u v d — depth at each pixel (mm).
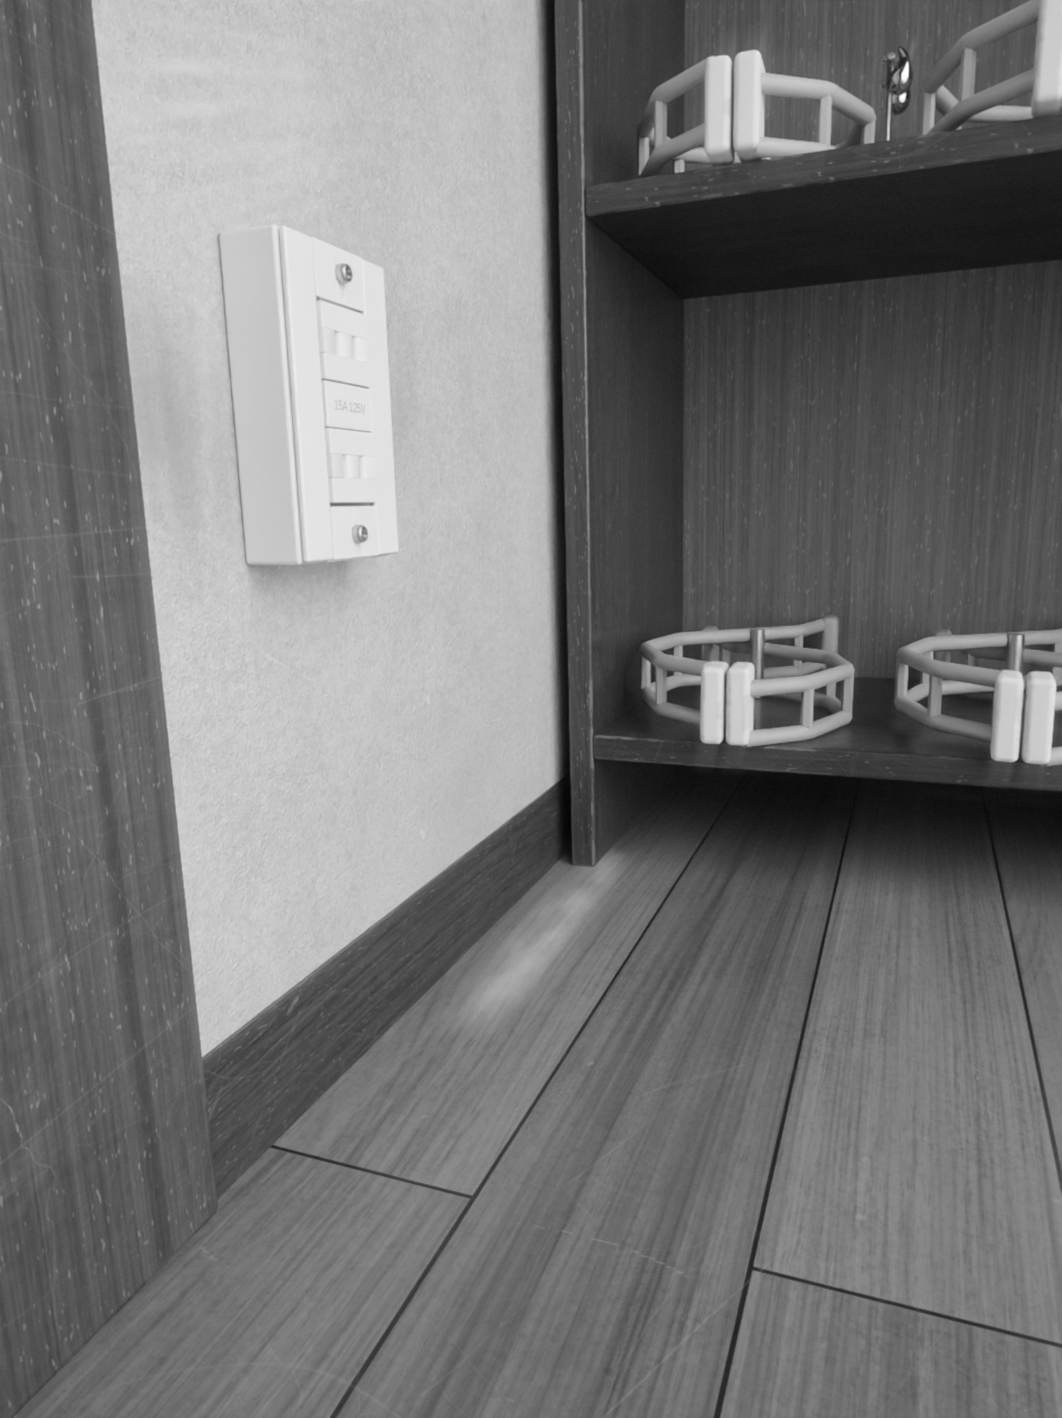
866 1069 450
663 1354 301
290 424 357
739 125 566
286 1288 331
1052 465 803
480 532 575
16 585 271
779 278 810
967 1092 430
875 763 624
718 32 830
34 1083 285
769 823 800
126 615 310
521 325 618
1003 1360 296
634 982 539
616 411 708
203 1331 315
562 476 701
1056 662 706
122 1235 321
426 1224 360
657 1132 409
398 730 494
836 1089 435
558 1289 328
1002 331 797
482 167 554
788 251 724
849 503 866
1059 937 579
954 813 813
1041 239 709
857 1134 404
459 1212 365
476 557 572
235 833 378
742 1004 512
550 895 664
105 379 297
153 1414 286
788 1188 373
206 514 354
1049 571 819
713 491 908
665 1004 514
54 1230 294
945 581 850
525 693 655
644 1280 331
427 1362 301
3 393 264
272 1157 400
